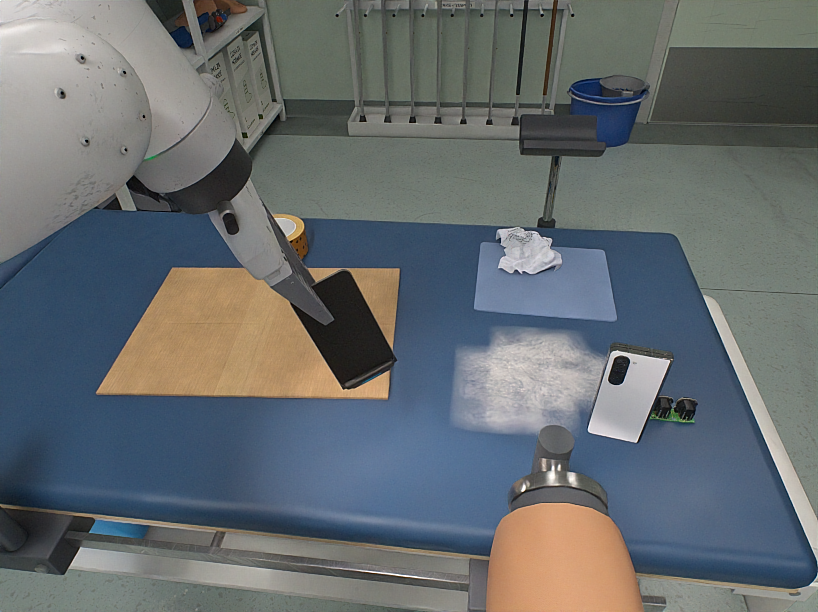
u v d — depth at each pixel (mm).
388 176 2679
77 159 226
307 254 1035
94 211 1178
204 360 829
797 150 2759
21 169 207
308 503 652
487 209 2423
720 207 2380
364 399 769
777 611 831
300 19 2917
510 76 2978
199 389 786
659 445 698
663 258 994
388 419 741
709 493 647
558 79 2958
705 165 2669
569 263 987
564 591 324
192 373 810
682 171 2631
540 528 359
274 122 3218
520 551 355
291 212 2453
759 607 881
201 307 922
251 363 821
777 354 1725
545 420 733
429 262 1005
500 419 736
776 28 2681
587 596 321
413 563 1026
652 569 608
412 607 971
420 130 2978
